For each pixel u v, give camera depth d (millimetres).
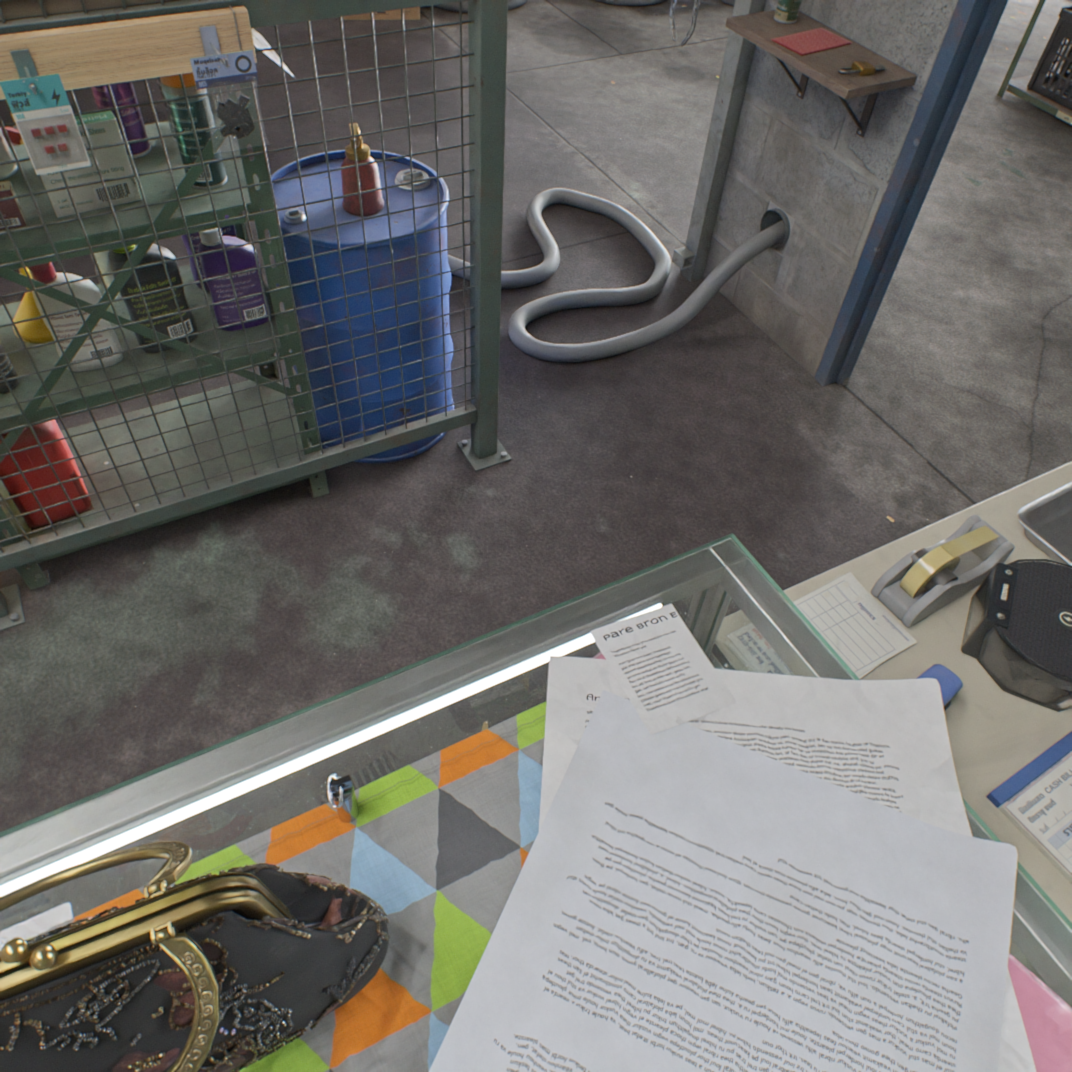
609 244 2822
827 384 2408
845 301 2227
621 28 4047
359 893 473
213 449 1980
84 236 1378
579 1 4247
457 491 2072
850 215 2117
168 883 373
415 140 3217
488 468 2128
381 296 1769
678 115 3475
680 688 651
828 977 526
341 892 461
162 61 1194
